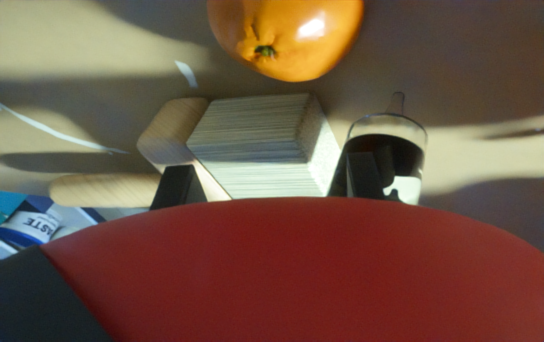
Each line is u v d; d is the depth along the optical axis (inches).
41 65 10.44
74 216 89.72
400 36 7.77
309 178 9.37
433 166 10.76
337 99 9.43
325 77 8.96
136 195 12.09
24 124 12.93
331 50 6.48
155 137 9.21
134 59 9.63
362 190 2.63
